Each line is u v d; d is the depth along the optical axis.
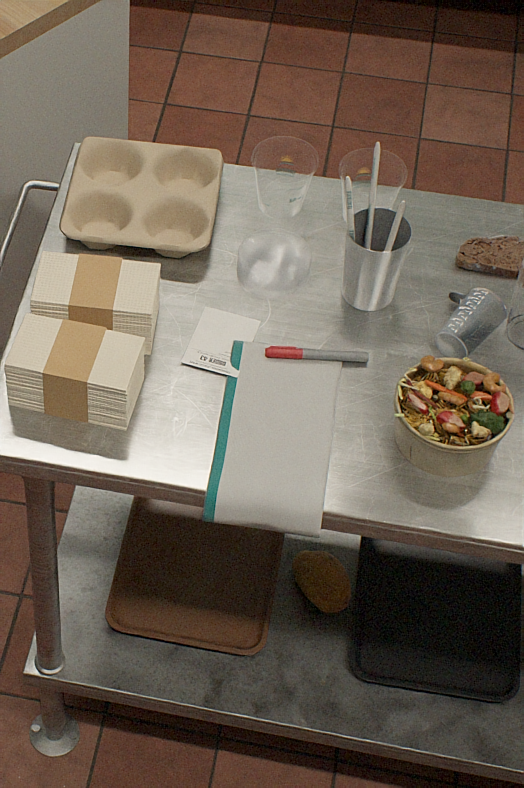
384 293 2.119
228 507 1.953
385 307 2.151
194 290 2.180
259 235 2.245
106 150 2.320
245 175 2.325
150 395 2.063
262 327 2.134
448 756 2.414
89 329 2.026
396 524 1.925
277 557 2.626
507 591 2.590
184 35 3.961
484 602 2.582
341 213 2.269
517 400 2.042
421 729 2.444
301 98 3.793
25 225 2.852
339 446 2.002
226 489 1.956
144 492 1.997
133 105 3.793
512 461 1.980
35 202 2.831
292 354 2.082
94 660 2.536
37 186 2.355
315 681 2.501
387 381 2.068
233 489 1.956
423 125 3.721
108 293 2.065
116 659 2.536
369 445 2.001
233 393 2.059
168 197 2.234
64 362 1.991
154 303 2.067
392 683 2.471
